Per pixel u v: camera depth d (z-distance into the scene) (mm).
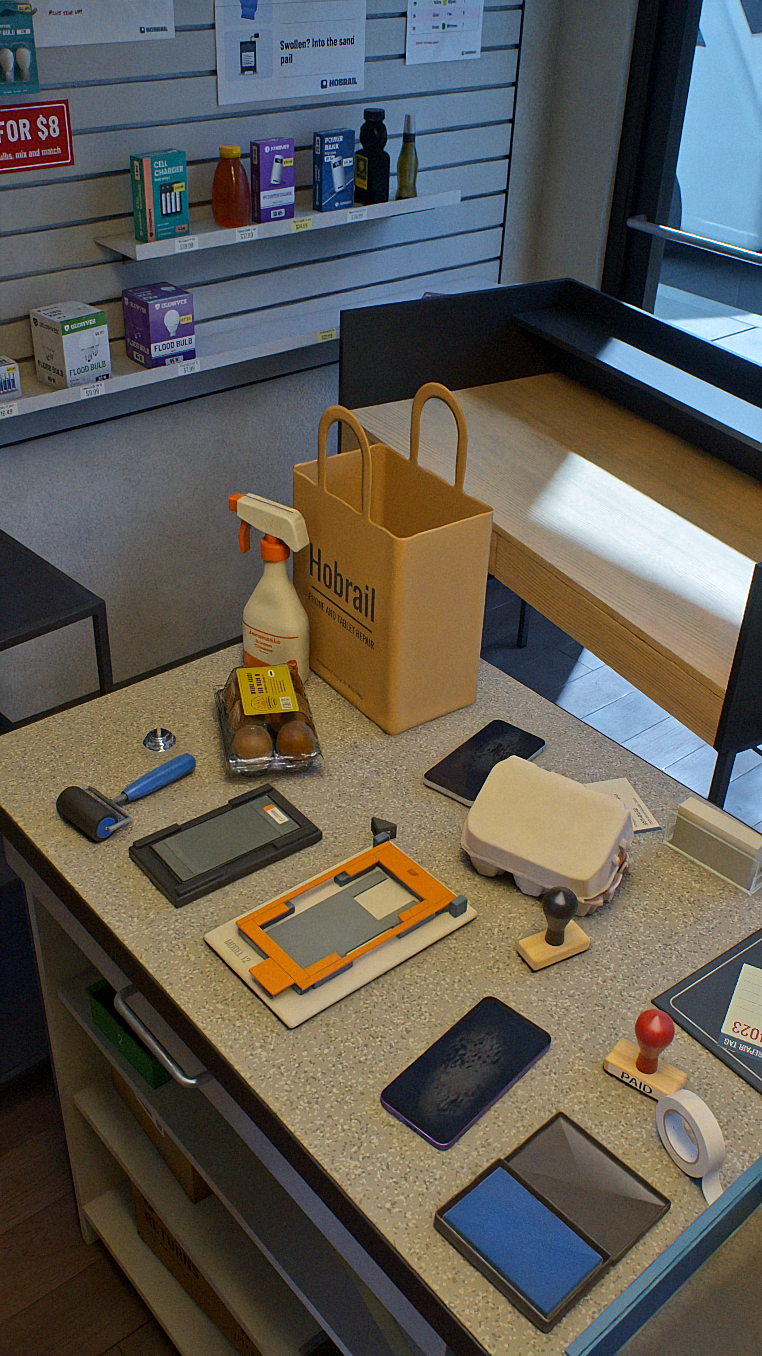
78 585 1739
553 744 1422
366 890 1201
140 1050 1445
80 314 2311
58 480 2589
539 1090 1029
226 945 1136
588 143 2958
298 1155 986
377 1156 972
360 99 2636
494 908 1201
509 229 3096
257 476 2929
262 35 2413
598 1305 880
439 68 2718
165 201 2341
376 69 2616
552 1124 998
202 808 1308
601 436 2599
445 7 2656
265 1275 1498
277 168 2464
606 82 2863
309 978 1089
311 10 2455
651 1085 1018
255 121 2489
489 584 3141
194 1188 1554
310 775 1360
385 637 1364
